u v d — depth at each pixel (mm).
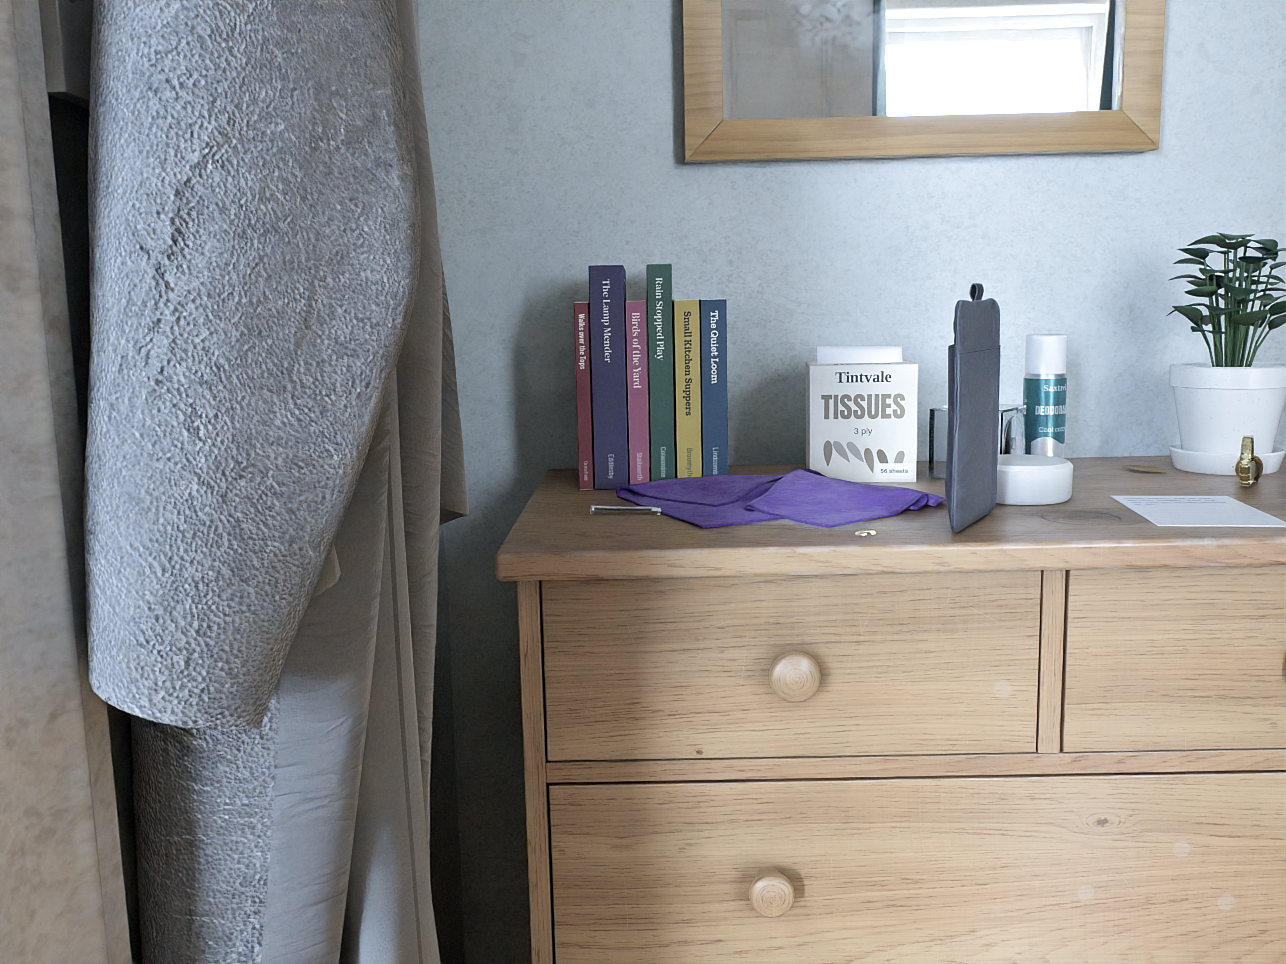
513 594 1410
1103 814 924
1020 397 1367
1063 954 943
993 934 941
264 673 473
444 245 1347
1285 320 1184
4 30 412
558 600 903
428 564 633
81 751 455
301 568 486
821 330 1357
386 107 522
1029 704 911
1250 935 939
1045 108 1299
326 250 489
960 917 939
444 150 1331
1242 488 1097
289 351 475
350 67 504
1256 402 1162
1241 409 1166
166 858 513
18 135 419
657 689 913
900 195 1333
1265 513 965
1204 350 1356
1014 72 1293
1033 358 1228
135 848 552
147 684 439
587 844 933
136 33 441
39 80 440
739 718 916
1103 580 895
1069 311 1351
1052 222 1335
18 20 428
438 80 1319
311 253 483
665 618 904
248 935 521
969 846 930
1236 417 1170
